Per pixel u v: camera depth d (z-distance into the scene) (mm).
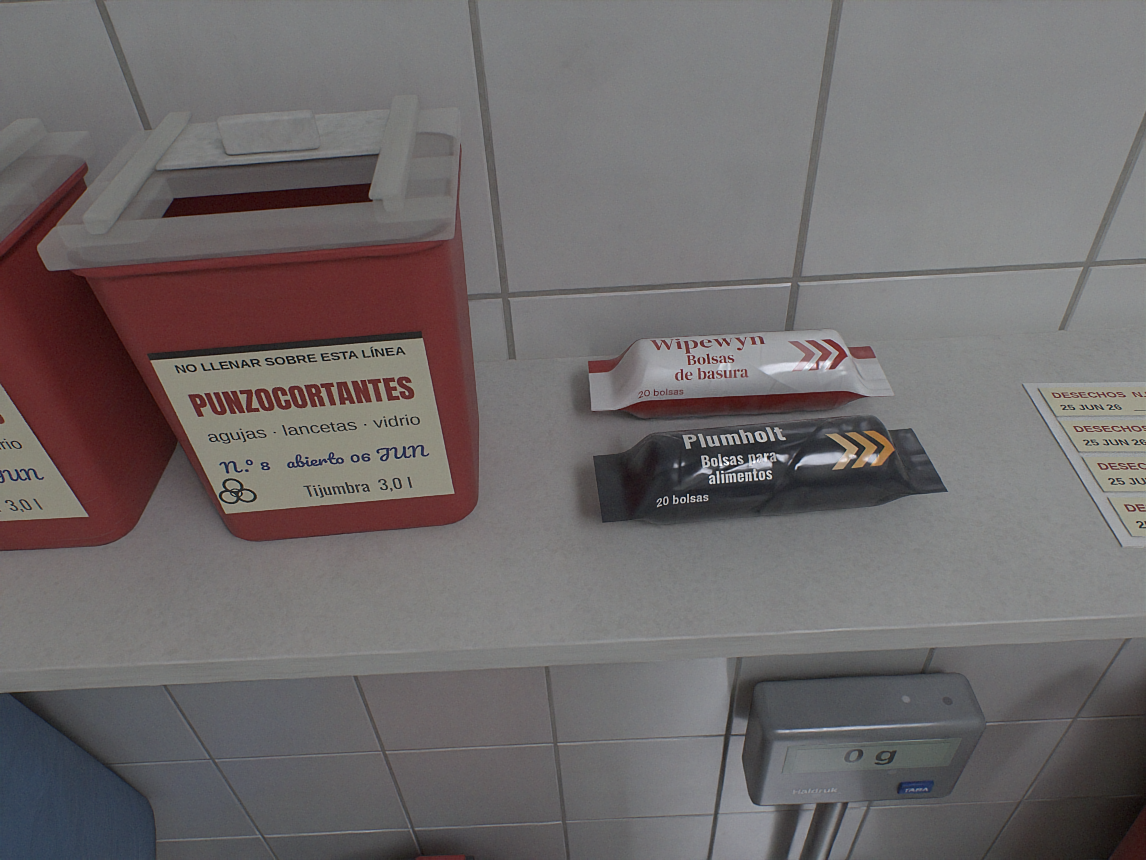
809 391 513
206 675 424
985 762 1009
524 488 500
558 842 1123
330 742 940
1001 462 498
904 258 556
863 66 475
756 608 425
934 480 457
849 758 824
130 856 904
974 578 433
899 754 821
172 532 486
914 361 579
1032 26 463
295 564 462
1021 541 450
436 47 462
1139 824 979
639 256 550
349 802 1034
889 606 422
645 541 463
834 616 419
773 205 529
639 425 540
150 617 439
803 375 508
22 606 448
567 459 518
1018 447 507
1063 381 554
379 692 877
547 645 415
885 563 443
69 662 419
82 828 820
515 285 562
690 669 864
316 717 905
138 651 422
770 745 808
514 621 426
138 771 972
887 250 552
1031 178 521
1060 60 475
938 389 554
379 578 452
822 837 990
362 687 870
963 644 423
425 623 427
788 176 516
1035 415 529
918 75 479
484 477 509
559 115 489
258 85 473
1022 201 531
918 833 1133
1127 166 519
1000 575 434
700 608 426
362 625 428
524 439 535
